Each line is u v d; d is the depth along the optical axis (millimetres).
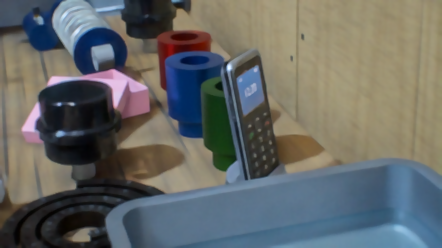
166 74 791
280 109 874
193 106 781
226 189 533
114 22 1259
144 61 1058
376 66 705
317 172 553
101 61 949
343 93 786
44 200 653
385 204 574
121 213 507
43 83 986
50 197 658
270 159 665
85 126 677
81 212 633
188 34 893
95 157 691
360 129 758
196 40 861
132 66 1039
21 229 608
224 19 1191
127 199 655
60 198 657
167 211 523
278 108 877
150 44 1091
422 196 550
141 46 1126
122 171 737
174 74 776
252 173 636
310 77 870
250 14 1057
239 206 538
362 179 560
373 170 560
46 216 630
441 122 608
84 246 581
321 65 833
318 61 840
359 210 570
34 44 1110
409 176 560
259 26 1026
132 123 849
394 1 656
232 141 705
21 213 633
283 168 673
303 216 557
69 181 721
